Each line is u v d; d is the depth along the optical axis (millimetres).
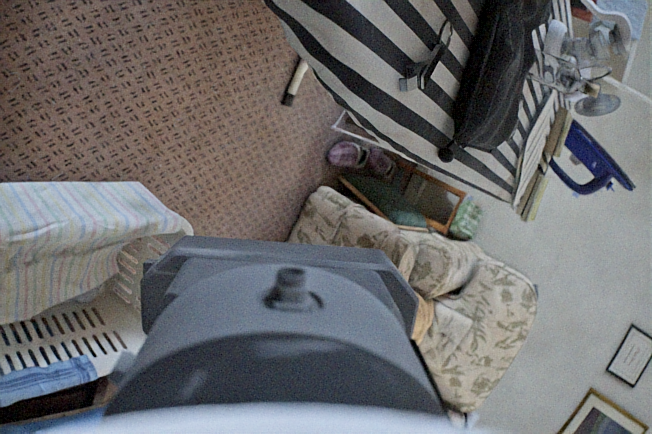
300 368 74
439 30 277
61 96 856
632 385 1619
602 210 1792
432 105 320
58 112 870
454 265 1582
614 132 1739
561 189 1927
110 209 857
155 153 1123
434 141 353
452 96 342
